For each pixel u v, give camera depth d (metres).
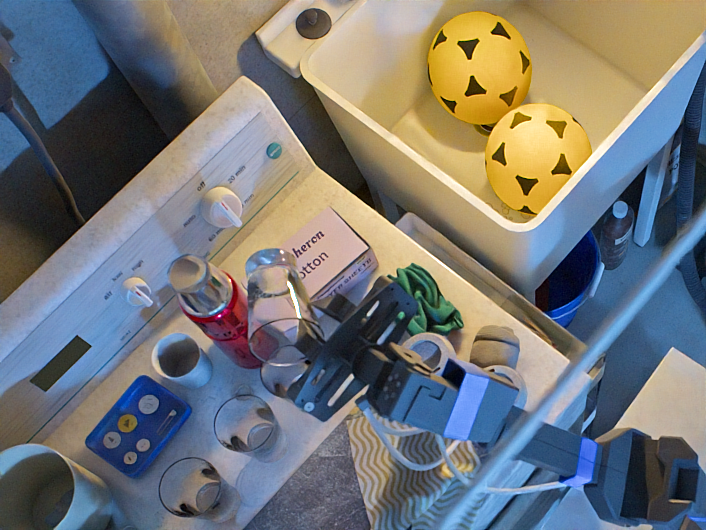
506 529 1.389
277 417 1.254
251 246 1.322
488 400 0.816
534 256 1.543
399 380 0.778
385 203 1.890
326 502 1.222
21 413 1.194
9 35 1.135
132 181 1.192
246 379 1.268
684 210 2.080
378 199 1.873
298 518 1.216
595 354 0.278
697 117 1.869
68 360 1.206
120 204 1.183
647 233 2.268
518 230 1.400
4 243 1.340
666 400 1.405
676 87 1.569
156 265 1.235
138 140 1.427
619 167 1.617
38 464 1.175
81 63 1.248
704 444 1.387
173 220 1.221
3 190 1.278
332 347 0.847
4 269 1.372
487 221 1.452
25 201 1.322
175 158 1.201
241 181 1.270
